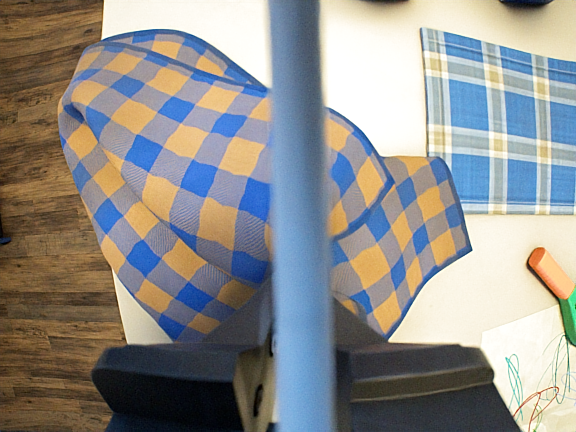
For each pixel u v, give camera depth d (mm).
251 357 59
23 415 1117
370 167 155
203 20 173
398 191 173
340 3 177
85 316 1086
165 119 154
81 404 1127
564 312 210
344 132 148
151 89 159
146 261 155
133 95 152
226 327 76
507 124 189
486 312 208
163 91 162
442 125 186
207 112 161
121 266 158
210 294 156
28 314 1068
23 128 988
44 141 1002
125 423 50
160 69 167
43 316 1074
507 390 220
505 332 211
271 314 83
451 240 197
